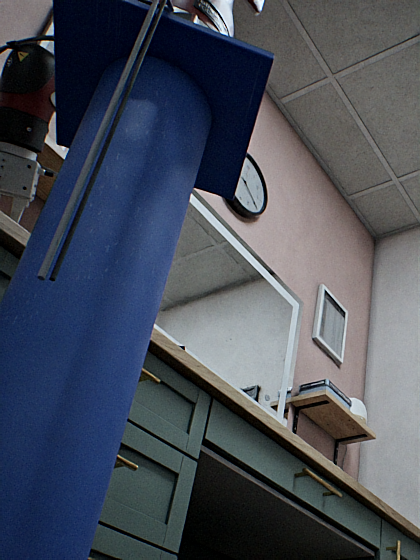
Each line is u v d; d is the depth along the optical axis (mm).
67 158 694
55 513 506
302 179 2957
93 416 556
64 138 875
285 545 1826
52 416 529
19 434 512
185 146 748
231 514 1632
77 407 546
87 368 564
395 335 3157
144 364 1202
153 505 1162
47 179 1601
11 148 1162
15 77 1142
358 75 2750
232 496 1526
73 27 743
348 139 3026
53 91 1183
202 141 796
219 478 1438
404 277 3325
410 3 2485
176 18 733
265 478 1468
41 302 575
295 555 1903
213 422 1340
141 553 1107
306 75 2762
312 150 3084
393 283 3341
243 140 862
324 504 1652
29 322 563
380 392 3025
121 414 594
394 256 3438
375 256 3508
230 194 944
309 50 2667
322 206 3082
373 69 2723
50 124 1738
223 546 1865
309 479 1614
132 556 1089
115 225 637
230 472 1406
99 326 586
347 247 3235
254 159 2624
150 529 1135
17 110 1151
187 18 796
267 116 2790
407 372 3008
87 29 744
